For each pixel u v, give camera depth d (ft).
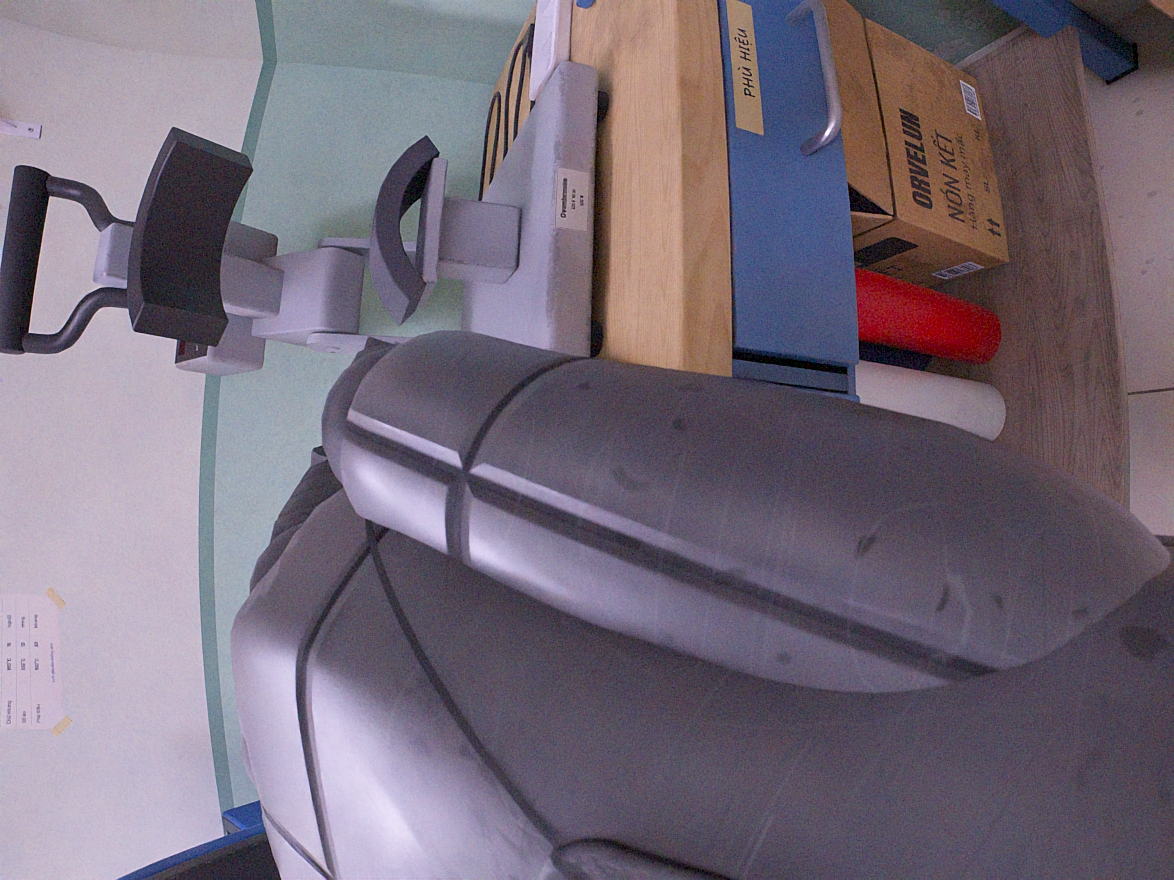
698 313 1.231
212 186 1.677
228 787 2.793
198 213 1.680
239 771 2.824
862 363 2.286
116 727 2.600
